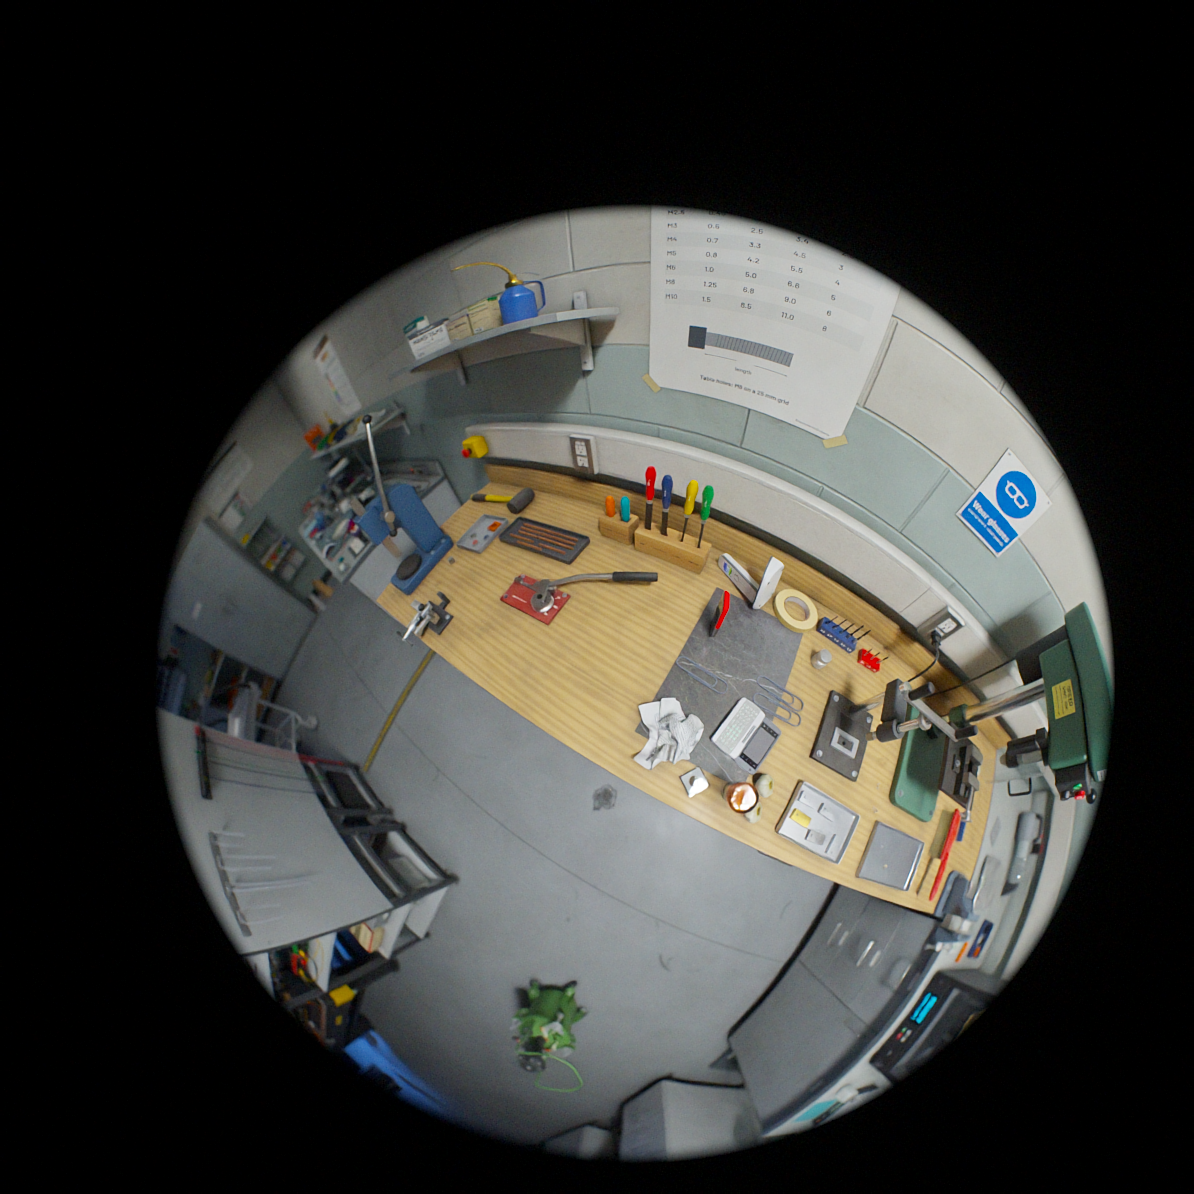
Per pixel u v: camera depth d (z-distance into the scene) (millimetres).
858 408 256
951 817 483
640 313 253
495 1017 884
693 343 291
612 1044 845
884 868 460
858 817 508
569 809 1381
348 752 1458
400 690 1608
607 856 1301
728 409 404
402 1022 700
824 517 471
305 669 1706
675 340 296
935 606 428
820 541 527
